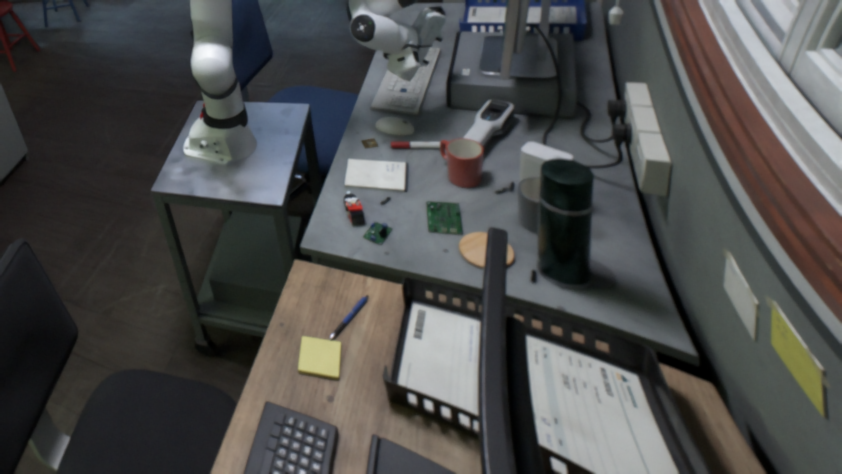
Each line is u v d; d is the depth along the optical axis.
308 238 1.459
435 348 1.142
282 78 3.422
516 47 1.512
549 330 1.107
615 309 1.147
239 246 2.029
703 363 1.162
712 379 1.142
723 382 1.097
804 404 0.874
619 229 1.275
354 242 1.411
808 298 0.790
